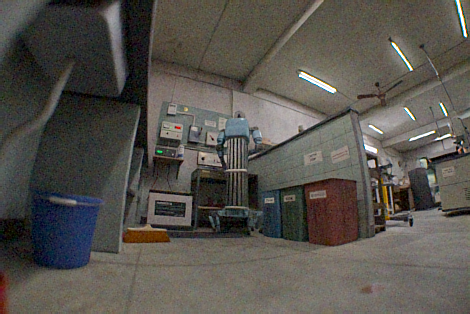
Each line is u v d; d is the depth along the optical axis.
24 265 0.334
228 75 3.562
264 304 0.379
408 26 1.770
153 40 2.657
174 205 2.020
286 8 2.060
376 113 3.971
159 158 2.434
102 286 0.382
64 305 0.244
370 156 1.503
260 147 2.215
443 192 1.403
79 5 0.296
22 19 0.081
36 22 0.292
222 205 2.519
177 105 3.000
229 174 2.073
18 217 0.537
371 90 3.468
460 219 0.977
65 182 0.713
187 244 1.184
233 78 3.646
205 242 1.313
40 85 0.610
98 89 0.622
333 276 0.518
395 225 1.556
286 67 3.224
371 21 1.932
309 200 1.272
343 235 1.059
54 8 0.275
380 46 2.310
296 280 0.528
